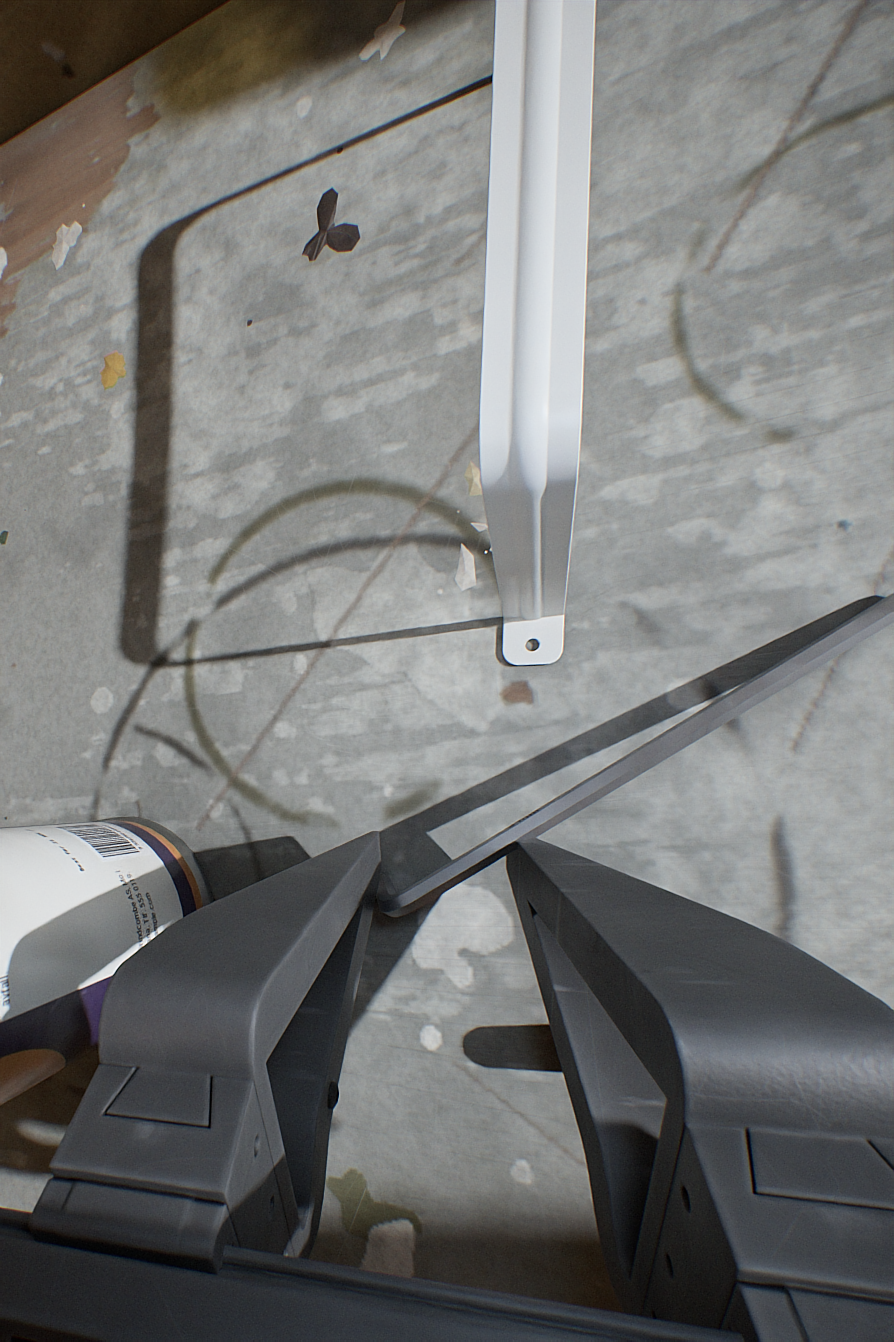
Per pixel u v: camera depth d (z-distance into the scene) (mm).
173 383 187
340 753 163
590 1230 137
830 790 123
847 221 125
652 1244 71
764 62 132
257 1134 73
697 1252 58
